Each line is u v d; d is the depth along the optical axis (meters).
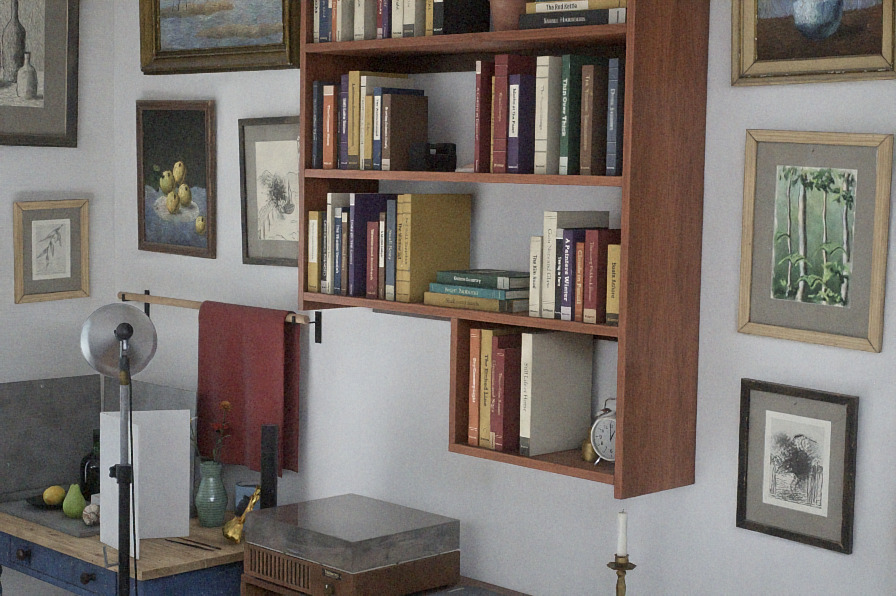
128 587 3.903
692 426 3.521
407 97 3.887
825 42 3.240
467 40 3.626
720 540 3.503
